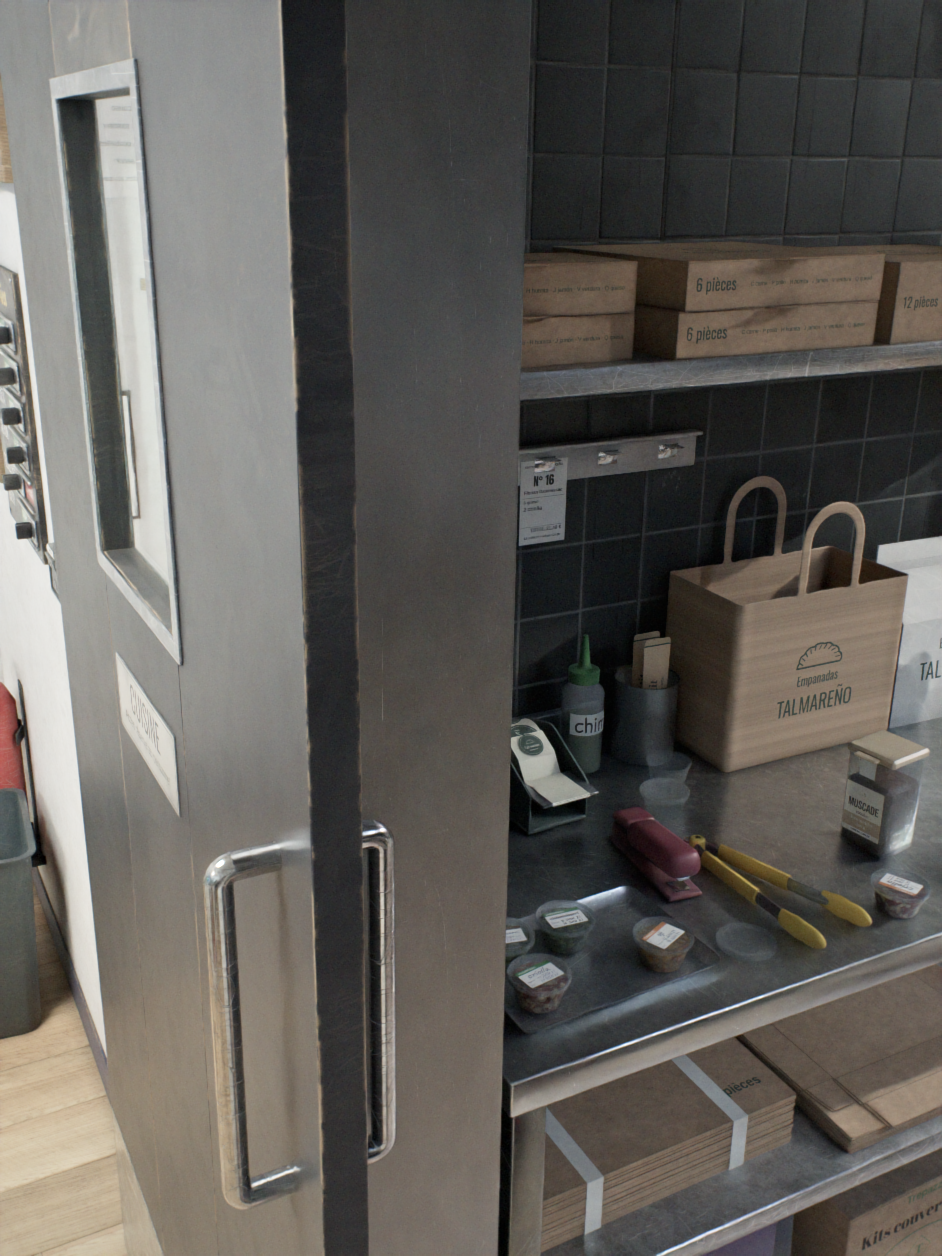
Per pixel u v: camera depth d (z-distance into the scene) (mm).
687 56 1582
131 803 1433
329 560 781
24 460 2076
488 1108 1136
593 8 1504
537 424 1649
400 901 1016
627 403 1704
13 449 2069
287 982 946
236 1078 954
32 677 2564
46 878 2890
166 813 1262
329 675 806
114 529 1357
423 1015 1066
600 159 1570
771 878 1474
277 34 675
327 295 727
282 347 744
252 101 726
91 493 1350
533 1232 1281
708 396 1764
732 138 1650
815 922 1412
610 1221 1442
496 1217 1186
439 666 961
